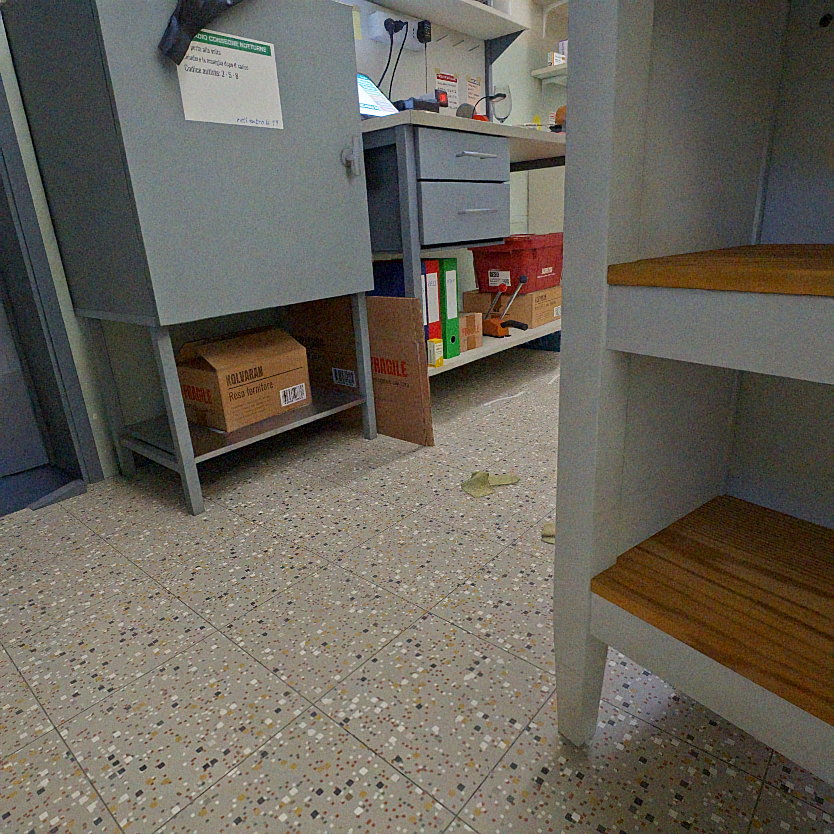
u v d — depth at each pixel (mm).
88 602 1030
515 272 2210
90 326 1432
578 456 563
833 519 649
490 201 1734
